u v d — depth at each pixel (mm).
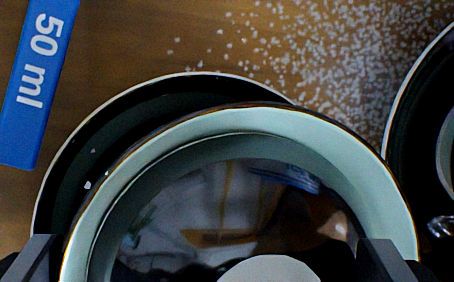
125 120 189
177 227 134
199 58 206
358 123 221
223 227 132
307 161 144
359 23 213
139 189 142
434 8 217
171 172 140
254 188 135
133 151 135
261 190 135
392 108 197
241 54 208
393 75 219
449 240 225
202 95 190
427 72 205
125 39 200
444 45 198
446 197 222
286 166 140
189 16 203
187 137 143
